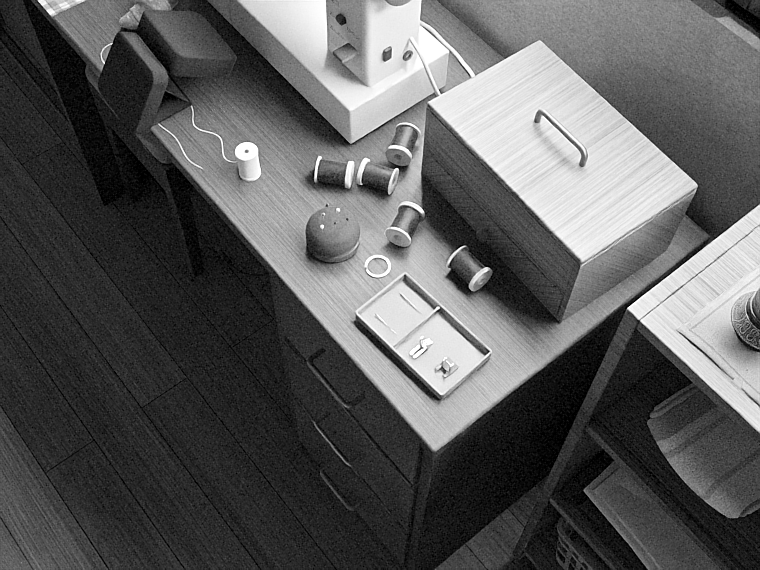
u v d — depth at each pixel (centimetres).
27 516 178.8
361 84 127.9
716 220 127.9
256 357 195.8
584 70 132.7
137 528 177.9
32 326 198.8
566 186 111.8
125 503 180.2
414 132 129.9
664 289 100.3
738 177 120.1
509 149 114.5
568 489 146.4
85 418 188.7
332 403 142.4
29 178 217.8
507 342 117.2
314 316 118.8
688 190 111.8
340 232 119.7
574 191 111.5
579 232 108.6
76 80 183.2
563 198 111.0
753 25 108.4
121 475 183.0
